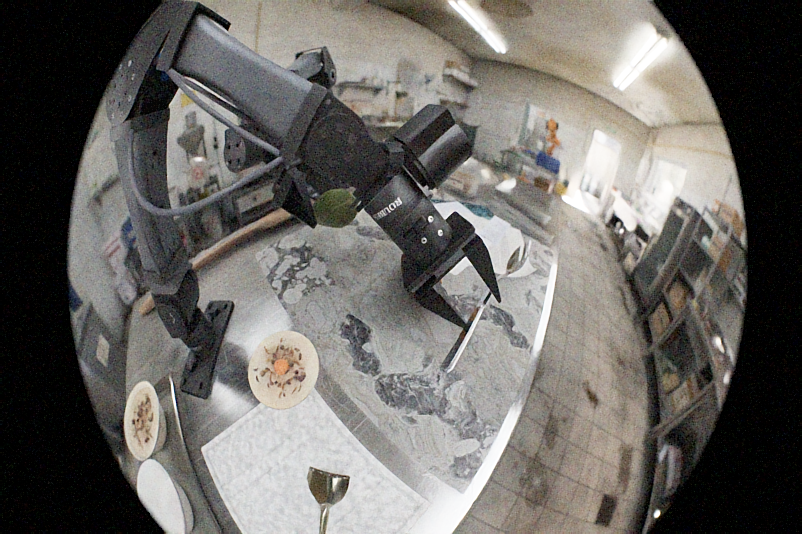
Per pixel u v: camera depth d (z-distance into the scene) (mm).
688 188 798
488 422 227
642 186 2404
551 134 2221
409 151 186
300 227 524
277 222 491
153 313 225
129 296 690
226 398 192
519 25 1685
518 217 650
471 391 262
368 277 410
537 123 6102
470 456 193
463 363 295
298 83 108
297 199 323
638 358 1035
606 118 2733
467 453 197
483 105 4923
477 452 197
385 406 240
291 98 113
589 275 1930
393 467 184
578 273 1929
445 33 2899
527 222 662
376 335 319
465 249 227
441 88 4096
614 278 1965
